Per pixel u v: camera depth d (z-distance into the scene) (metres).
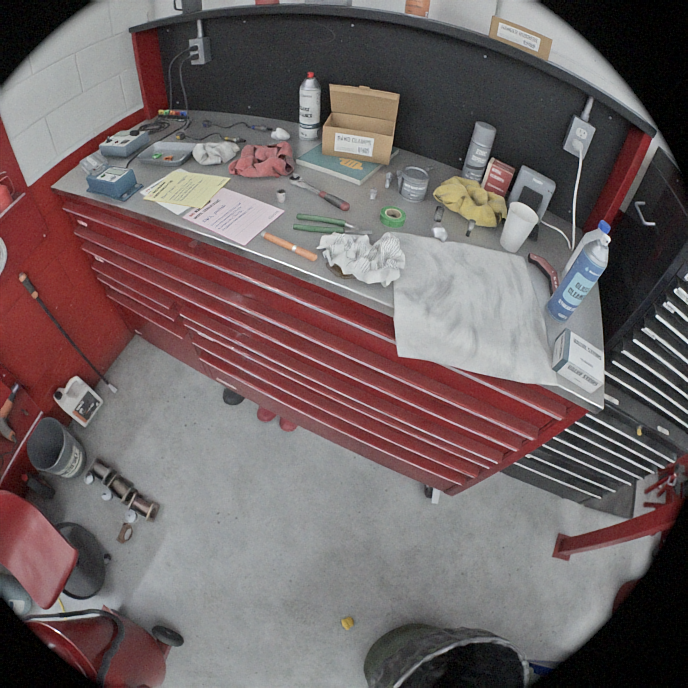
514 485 1.550
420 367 0.820
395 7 0.725
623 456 0.878
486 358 0.633
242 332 1.124
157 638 1.001
